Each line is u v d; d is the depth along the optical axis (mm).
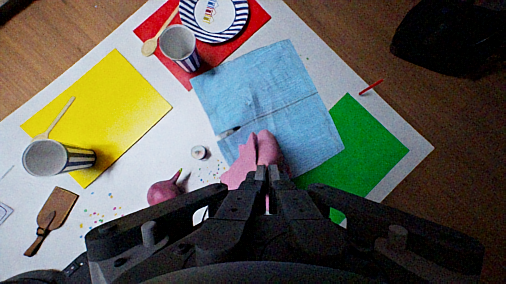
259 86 499
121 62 502
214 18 512
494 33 1010
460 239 58
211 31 510
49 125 490
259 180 115
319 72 512
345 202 83
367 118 501
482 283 1177
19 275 452
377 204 81
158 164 491
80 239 478
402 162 499
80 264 445
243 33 511
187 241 61
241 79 503
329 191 94
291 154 490
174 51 468
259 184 105
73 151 420
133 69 501
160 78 505
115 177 488
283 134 497
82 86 497
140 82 499
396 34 1177
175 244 60
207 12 513
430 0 998
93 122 492
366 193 489
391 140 498
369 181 491
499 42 1037
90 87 497
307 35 517
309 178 489
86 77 498
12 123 493
